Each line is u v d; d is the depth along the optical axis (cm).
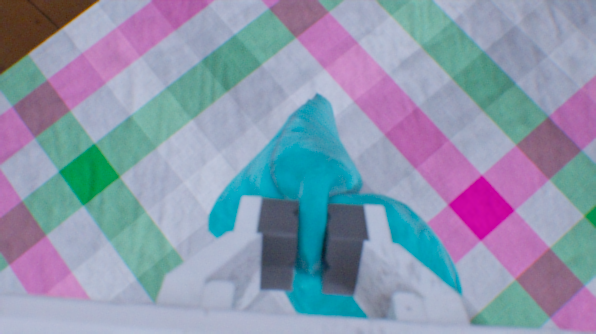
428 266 15.7
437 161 61.5
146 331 7.2
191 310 7.7
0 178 63.3
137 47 66.4
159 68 65.6
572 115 62.0
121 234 61.2
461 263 58.8
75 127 64.4
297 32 65.9
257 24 66.4
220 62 65.4
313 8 66.5
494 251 59.0
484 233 59.4
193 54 65.8
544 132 61.7
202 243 60.6
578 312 57.1
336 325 7.6
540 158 61.1
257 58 65.3
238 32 66.2
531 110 62.4
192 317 7.5
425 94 63.4
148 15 67.3
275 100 64.0
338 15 66.2
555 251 58.7
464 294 58.1
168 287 9.0
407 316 8.8
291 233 11.0
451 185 60.8
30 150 64.0
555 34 64.4
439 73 63.9
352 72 64.4
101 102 64.9
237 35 66.1
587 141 61.3
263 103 64.0
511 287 58.0
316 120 18.9
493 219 59.7
